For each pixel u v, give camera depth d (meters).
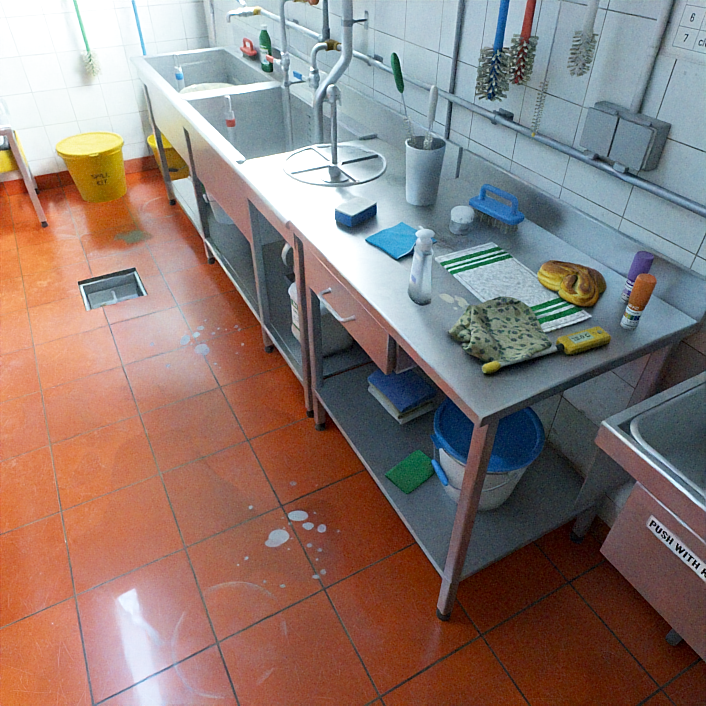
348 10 1.981
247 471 2.018
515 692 1.474
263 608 1.642
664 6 1.095
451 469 1.550
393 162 2.002
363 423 1.890
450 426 1.556
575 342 1.144
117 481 1.985
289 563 1.748
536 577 1.714
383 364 1.362
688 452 1.145
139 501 1.922
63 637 1.581
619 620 1.615
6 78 3.375
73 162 3.463
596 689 1.479
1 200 3.692
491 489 1.480
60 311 2.756
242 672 1.511
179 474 2.008
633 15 1.176
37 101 3.514
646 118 1.196
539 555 1.769
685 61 1.112
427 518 1.611
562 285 1.278
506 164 1.641
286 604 1.651
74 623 1.610
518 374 1.104
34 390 2.335
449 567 1.440
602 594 1.673
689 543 0.950
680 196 1.161
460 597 1.666
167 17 3.583
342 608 1.642
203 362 2.468
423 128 1.913
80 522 1.860
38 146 3.657
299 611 1.635
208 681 1.494
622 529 1.084
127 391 2.330
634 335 1.197
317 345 1.890
